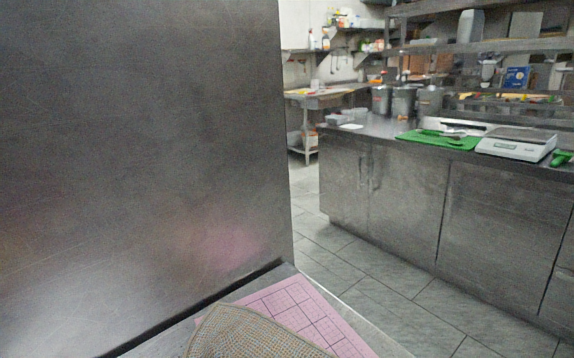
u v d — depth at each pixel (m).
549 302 1.327
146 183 0.438
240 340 0.473
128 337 0.481
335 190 2.217
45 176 0.360
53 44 0.335
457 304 1.641
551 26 8.596
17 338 0.384
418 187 1.676
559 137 1.399
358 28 4.311
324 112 4.663
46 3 0.323
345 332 0.481
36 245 0.372
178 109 0.441
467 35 1.992
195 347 0.468
